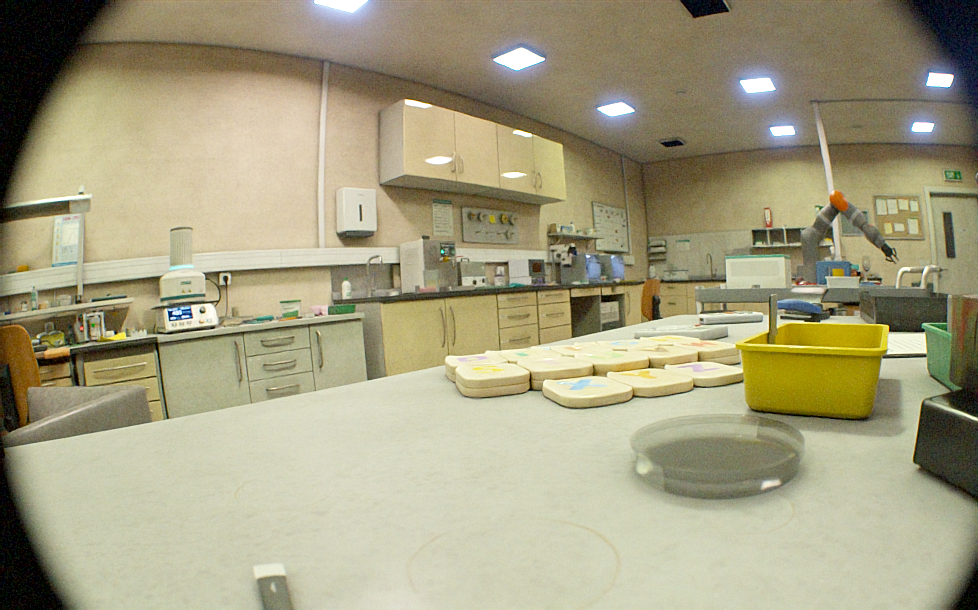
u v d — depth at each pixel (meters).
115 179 1.891
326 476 0.256
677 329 0.772
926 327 0.332
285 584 0.135
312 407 0.433
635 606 0.129
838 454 0.217
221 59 2.305
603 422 0.343
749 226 5.908
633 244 6.578
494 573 0.158
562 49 3.155
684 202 6.494
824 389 0.279
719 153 6.018
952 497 0.129
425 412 0.404
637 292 5.298
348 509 0.213
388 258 3.447
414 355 2.963
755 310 5.477
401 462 0.281
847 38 2.234
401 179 3.345
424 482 0.249
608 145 5.889
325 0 2.079
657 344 0.589
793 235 5.497
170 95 2.079
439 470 0.266
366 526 0.196
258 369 2.238
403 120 3.175
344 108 3.121
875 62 2.432
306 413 0.409
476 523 0.199
